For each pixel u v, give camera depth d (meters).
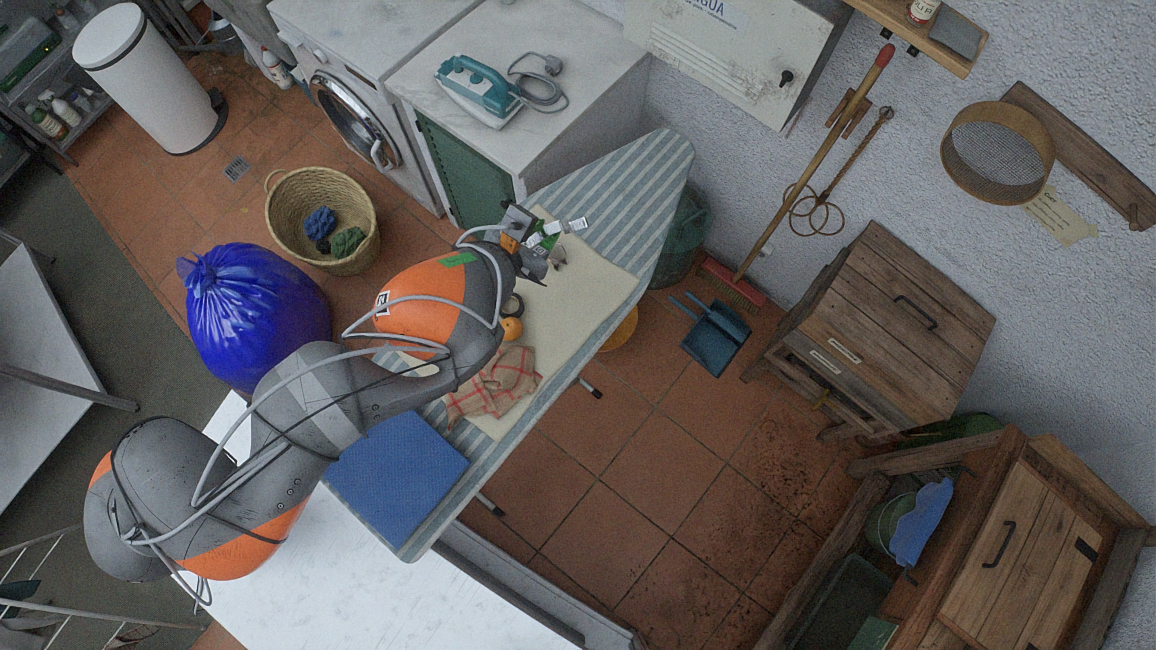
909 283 1.335
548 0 1.506
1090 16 0.665
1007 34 0.796
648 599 1.807
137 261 2.197
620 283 1.209
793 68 1.040
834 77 1.155
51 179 2.348
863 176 1.328
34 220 2.273
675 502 1.909
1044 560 0.995
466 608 1.116
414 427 1.072
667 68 1.516
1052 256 1.059
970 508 1.058
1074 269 1.035
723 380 2.043
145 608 1.745
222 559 0.556
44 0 1.999
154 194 2.304
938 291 1.329
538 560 1.849
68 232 2.246
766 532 1.873
